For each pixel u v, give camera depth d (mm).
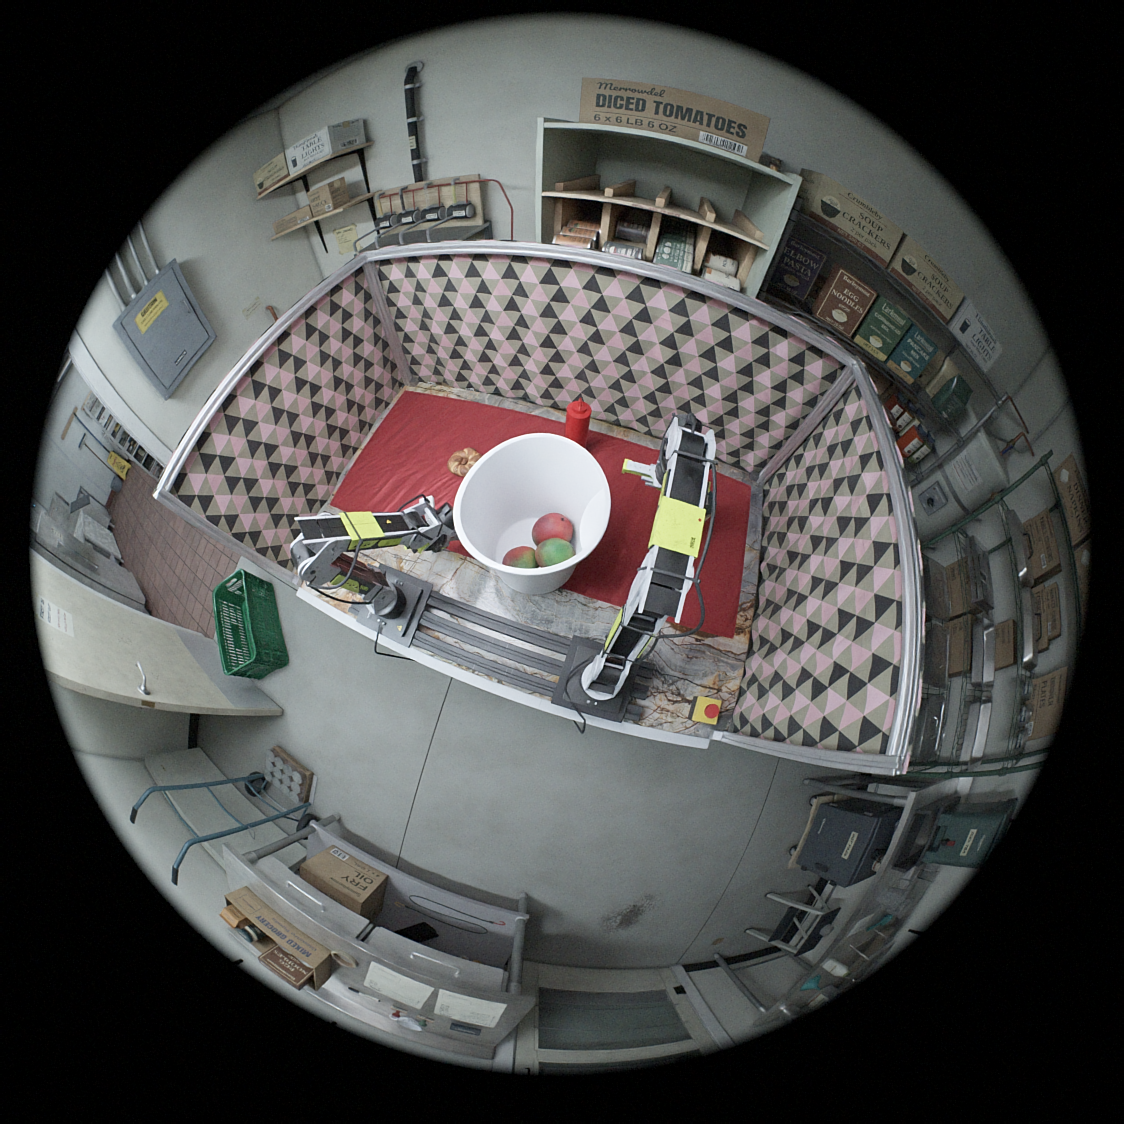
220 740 1191
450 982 318
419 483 1069
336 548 514
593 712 799
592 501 692
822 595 637
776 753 535
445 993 271
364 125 447
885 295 729
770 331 644
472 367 1123
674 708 847
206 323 769
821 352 616
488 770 1381
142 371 486
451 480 1076
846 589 553
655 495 1081
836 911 523
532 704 846
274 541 828
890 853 418
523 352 1010
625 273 658
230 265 725
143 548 1613
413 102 374
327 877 659
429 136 628
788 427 891
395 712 1454
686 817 1293
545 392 1139
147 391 599
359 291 763
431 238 1047
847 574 567
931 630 940
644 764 1414
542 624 924
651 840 1246
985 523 816
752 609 955
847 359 560
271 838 901
